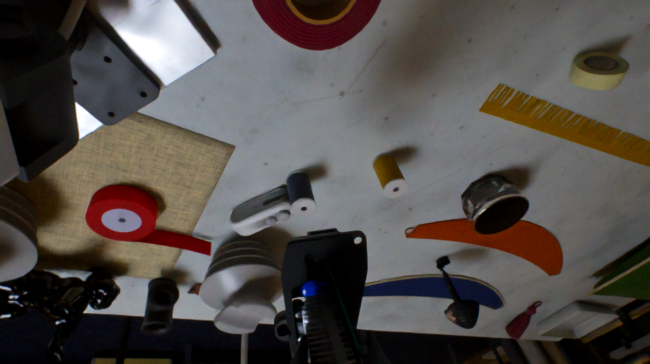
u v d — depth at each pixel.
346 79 0.400
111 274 0.551
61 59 0.204
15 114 0.199
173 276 0.588
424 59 0.402
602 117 0.527
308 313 0.236
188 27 0.317
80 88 0.325
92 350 2.227
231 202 0.497
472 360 3.279
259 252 0.540
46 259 0.501
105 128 0.382
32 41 0.197
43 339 2.033
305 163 0.474
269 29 0.346
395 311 0.858
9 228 0.368
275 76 0.381
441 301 0.871
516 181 0.594
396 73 0.407
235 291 0.505
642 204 0.734
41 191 0.422
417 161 0.514
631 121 0.546
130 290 0.592
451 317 0.635
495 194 0.539
